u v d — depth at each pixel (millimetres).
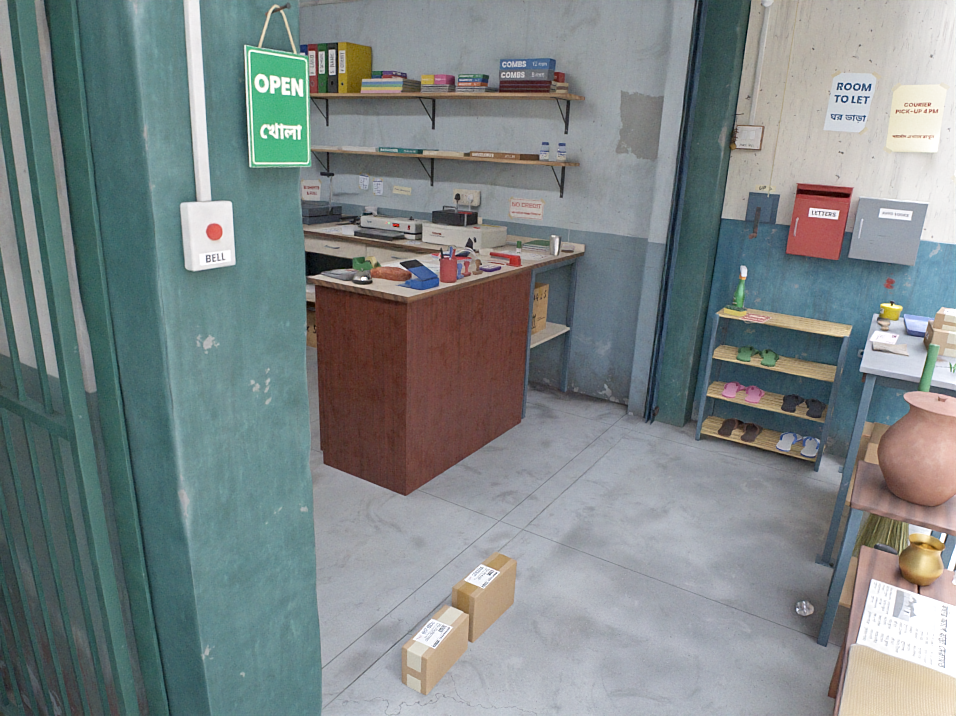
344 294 2744
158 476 998
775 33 3099
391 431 2787
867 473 2075
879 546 2127
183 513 986
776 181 3258
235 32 883
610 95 3588
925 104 2847
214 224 887
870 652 1368
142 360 937
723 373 3631
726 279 3502
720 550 2546
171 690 1170
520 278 3309
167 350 900
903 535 2201
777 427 3541
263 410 1073
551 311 4107
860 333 3213
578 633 2073
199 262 886
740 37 3108
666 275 3475
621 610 2187
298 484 1178
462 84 3835
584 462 3221
